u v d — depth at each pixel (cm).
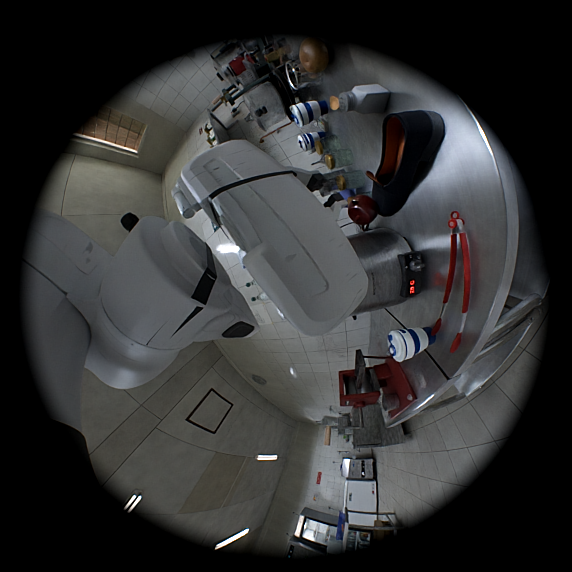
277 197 5.1
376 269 20.6
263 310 90.1
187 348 111.2
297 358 101.6
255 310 93.1
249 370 151.7
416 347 13.4
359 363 35.7
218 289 5.8
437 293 11.4
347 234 51.1
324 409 151.6
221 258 84.3
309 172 6.2
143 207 57.4
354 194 29.1
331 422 199.7
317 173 6.4
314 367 100.2
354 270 6.6
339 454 120.8
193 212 5.7
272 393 172.9
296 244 5.9
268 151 38.3
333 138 15.6
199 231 81.2
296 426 267.5
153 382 54.3
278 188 5.1
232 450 75.5
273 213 5.5
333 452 133.8
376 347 55.0
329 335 79.7
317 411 166.1
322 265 6.1
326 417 179.0
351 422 99.7
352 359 81.8
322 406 145.5
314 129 17.7
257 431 139.8
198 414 78.8
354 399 30.8
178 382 80.8
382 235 20.5
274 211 5.3
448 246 6.4
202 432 65.6
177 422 50.3
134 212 47.8
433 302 12.8
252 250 5.2
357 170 19.9
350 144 12.9
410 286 17.0
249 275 81.7
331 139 16.8
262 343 108.6
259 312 92.5
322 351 88.2
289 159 39.3
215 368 139.0
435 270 11.0
